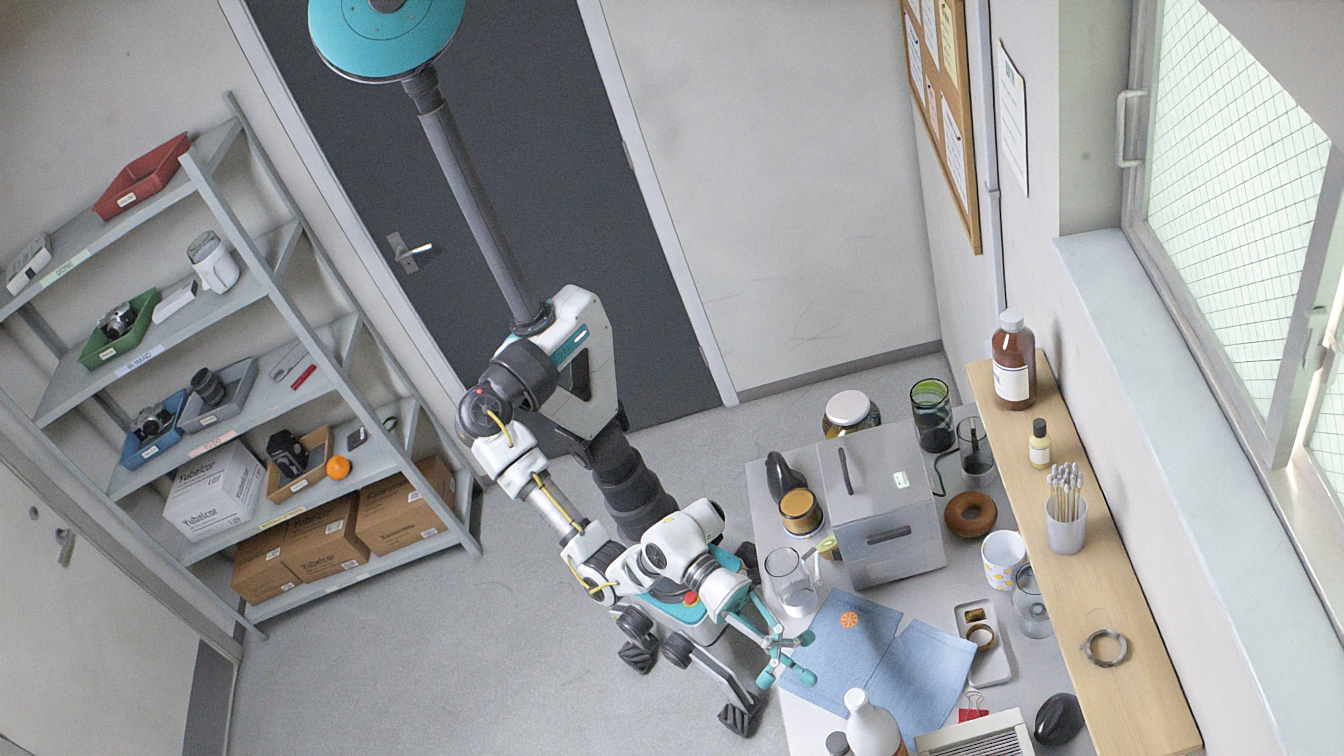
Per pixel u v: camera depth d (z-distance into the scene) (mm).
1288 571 929
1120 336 1073
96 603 1794
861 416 1708
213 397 1872
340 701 2479
